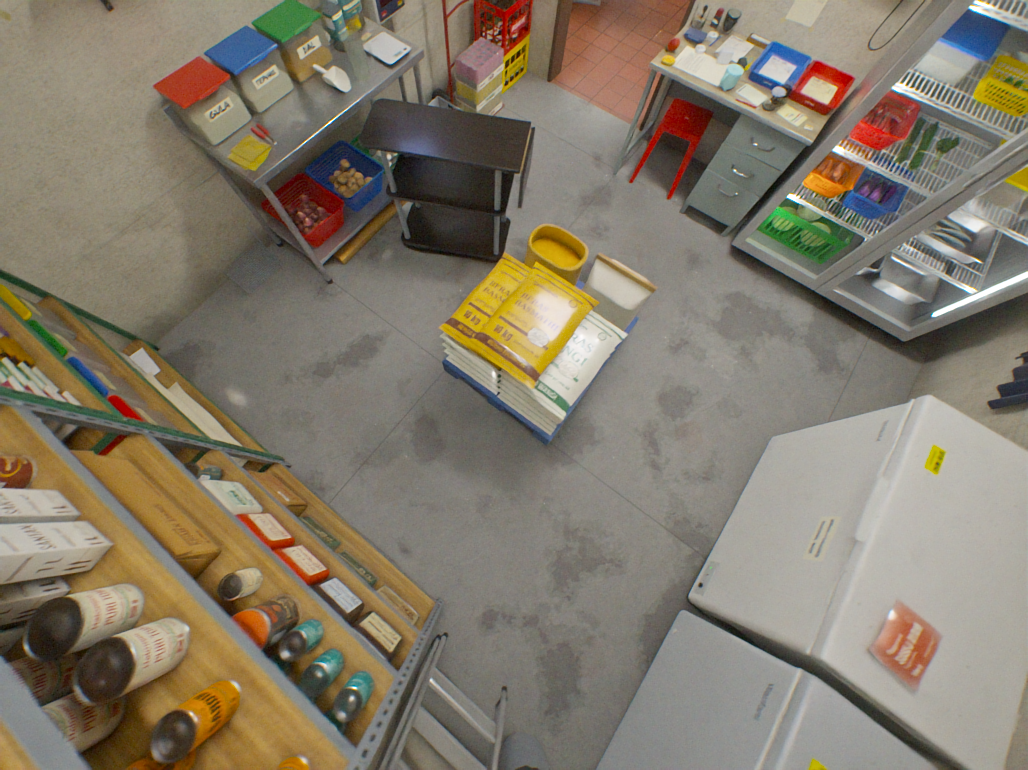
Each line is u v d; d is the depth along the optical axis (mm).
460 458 2141
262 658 742
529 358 1596
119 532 784
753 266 2587
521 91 3100
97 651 620
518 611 1902
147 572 761
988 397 1861
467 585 1936
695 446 2184
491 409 2235
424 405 2237
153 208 1912
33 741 411
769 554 1585
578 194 2764
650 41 3328
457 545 1996
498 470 2123
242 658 717
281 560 1126
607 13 3444
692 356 2365
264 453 1948
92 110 1542
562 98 3081
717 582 1760
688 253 2613
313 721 697
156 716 686
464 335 1752
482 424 2206
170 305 2274
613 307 1900
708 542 2020
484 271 2541
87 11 1385
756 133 2060
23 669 636
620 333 1781
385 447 2154
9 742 398
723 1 2148
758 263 2596
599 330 1746
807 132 1946
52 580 737
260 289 2470
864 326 2452
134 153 1727
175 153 1851
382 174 2389
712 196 2472
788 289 2533
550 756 1719
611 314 1954
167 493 1143
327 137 2451
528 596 1924
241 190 2145
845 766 1038
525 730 1748
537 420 2015
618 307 1879
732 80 1975
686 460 2157
